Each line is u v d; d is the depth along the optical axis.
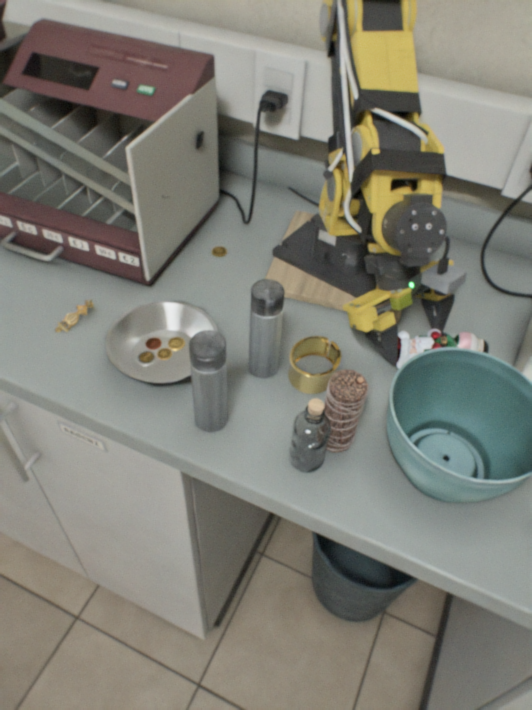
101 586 1.394
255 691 1.259
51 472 0.904
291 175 0.968
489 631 0.946
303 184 0.970
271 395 0.683
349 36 0.600
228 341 0.739
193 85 0.739
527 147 0.737
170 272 0.825
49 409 0.684
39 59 0.785
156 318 0.736
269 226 0.914
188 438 0.636
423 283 0.639
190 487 0.755
